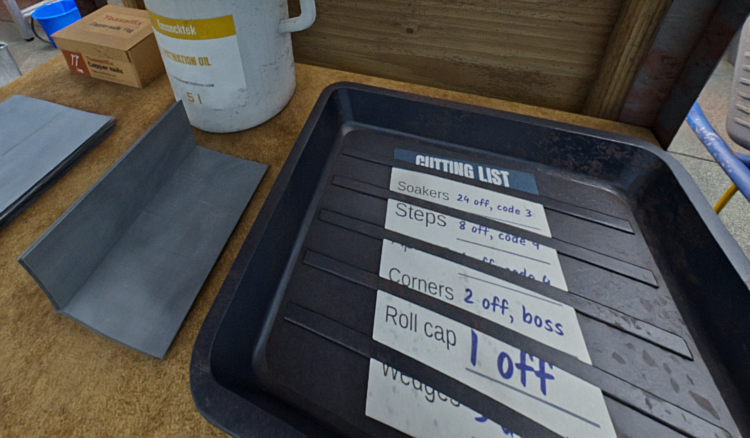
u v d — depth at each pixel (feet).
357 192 1.248
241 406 0.725
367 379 0.857
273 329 0.937
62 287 0.984
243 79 1.396
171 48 1.335
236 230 1.162
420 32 1.863
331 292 0.997
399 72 2.023
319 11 2.010
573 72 1.695
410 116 1.434
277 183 1.122
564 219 1.149
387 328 0.923
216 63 1.330
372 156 1.366
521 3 1.625
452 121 1.383
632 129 1.461
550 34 1.647
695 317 0.948
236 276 0.905
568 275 1.022
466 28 1.769
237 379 0.815
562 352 0.888
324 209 1.191
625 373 0.871
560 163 1.284
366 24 1.948
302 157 1.220
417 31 1.866
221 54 1.317
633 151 1.208
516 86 1.825
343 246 1.096
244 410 0.721
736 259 0.930
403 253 1.067
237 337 0.866
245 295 0.905
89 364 0.921
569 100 1.767
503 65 1.795
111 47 1.694
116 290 1.019
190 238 1.122
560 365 0.870
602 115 1.589
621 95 1.521
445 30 1.811
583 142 1.250
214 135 1.510
